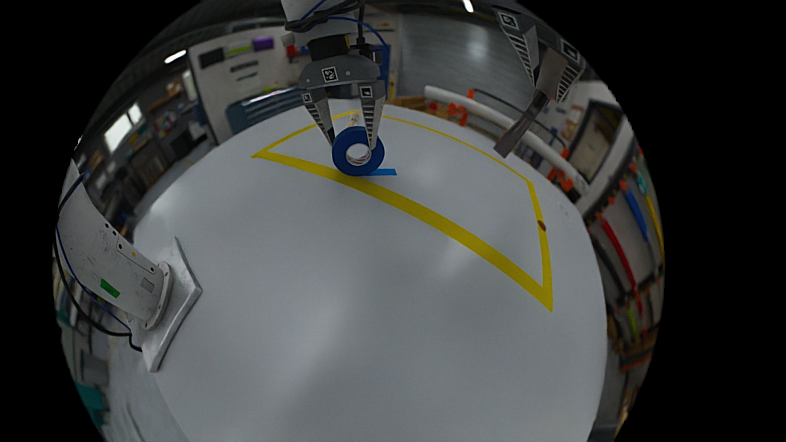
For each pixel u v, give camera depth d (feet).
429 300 0.609
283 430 0.386
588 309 0.502
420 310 0.593
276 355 0.514
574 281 0.620
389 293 0.624
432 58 7.028
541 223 0.820
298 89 6.761
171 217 0.905
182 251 0.705
